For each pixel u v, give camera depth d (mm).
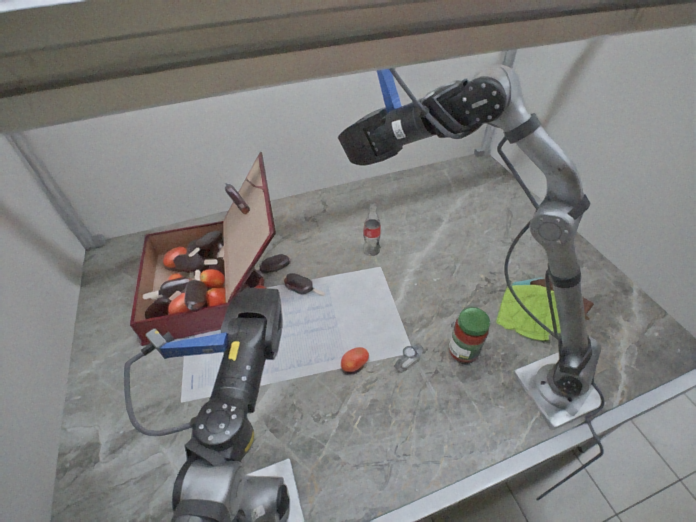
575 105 1114
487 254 1171
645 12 150
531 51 1210
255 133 1175
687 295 953
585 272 1117
